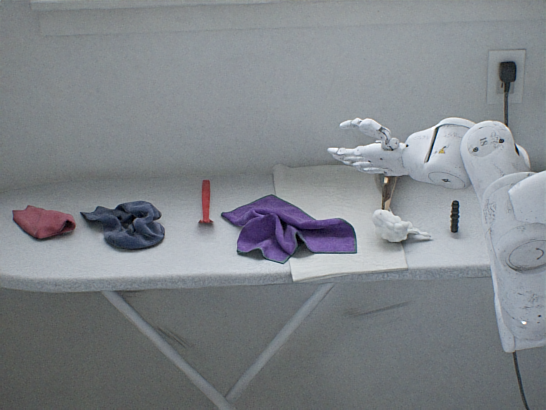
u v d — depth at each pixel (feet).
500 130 7.798
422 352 10.742
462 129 7.987
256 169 9.987
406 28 9.519
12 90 9.665
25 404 10.883
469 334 10.675
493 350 10.748
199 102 9.738
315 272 8.681
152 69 9.616
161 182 9.664
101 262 8.845
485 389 10.915
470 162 7.802
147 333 9.457
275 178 9.631
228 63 9.608
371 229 9.079
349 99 9.752
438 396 10.935
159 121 9.797
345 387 10.876
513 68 9.547
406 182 9.582
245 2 9.251
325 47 9.570
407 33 9.536
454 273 8.733
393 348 10.719
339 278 8.731
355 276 8.727
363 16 9.427
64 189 9.617
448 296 10.514
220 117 9.794
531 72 9.689
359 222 9.155
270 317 10.565
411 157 8.131
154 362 10.729
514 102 9.771
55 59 9.566
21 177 9.975
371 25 9.504
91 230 9.166
